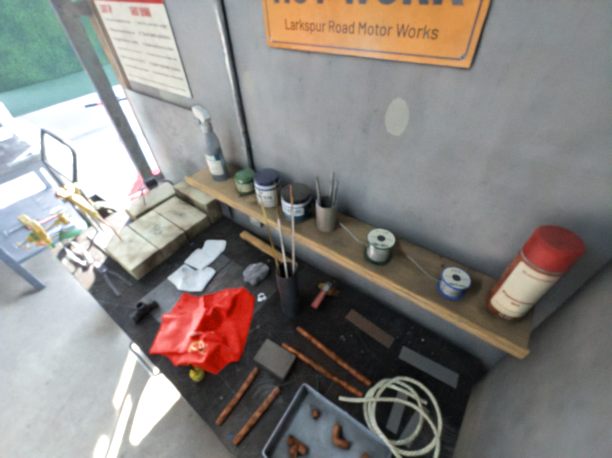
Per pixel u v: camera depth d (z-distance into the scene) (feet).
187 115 3.198
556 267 1.413
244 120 2.726
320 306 3.001
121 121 3.902
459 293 1.905
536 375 1.746
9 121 14.305
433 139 1.747
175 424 4.811
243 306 3.024
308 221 2.562
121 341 5.914
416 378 2.459
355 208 2.499
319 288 3.162
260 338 2.780
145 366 2.844
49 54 19.768
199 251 3.623
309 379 2.492
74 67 21.011
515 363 2.140
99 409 5.025
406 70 1.616
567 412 1.308
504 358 2.412
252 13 2.007
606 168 1.338
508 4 1.225
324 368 2.511
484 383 2.612
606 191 1.386
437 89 1.577
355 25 1.624
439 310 1.876
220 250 3.604
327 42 1.779
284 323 2.881
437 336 2.715
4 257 6.120
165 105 3.365
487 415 2.199
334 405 2.227
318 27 1.759
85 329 6.147
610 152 1.298
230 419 2.303
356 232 2.435
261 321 2.909
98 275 3.438
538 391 1.638
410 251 2.256
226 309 2.935
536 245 1.440
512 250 1.848
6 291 6.974
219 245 3.662
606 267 1.549
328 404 2.298
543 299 1.913
